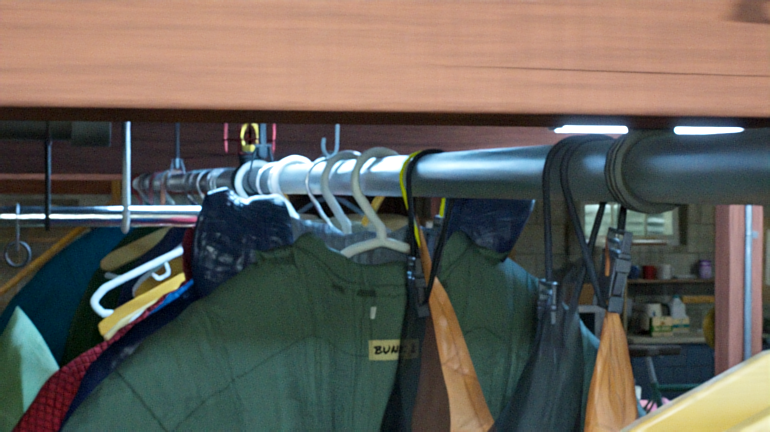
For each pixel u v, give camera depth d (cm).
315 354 139.2
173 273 258.7
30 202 1059.1
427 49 64.0
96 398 133.3
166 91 61.8
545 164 93.3
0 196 1058.8
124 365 133.8
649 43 66.0
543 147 97.6
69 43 61.0
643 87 66.0
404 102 63.8
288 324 138.4
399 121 73.1
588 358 153.6
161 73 61.7
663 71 66.1
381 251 148.6
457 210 150.0
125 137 178.0
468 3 64.3
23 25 60.6
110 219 177.9
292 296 139.0
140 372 133.7
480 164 108.2
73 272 339.1
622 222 91.4
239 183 219.9
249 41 62.4
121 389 133.5
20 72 60.6
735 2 66.8
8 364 188.2
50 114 67.4
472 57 64.4
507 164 102.1
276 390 136.5
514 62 64.8
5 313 339.8
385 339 142.5
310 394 138.8
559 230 1142.6
